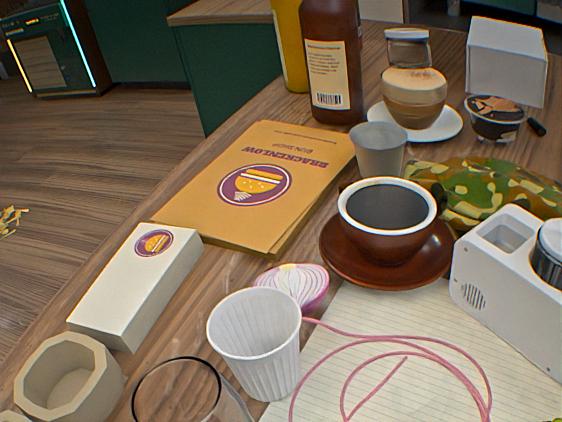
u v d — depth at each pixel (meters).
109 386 0.518
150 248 0.603
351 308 0.550
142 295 0.564
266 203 0.639
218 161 0.709
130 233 0.680
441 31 0.942
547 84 0.772
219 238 0.618
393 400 0.488
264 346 0.523
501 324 0.487
